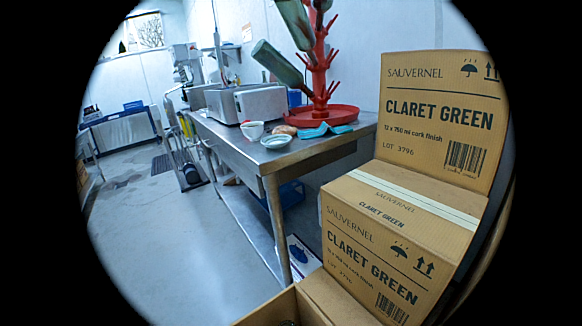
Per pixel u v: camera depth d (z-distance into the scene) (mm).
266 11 1360
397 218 370
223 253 1238
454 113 403
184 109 3162
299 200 1342
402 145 540
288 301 281
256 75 1809
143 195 2000
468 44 525
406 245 329
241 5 1629
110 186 2264
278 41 1364
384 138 582
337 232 499
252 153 547
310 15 688
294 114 972
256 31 1563
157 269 1125
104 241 1337
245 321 237
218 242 1330
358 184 495
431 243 304
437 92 420
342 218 463
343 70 993
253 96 784
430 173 494
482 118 357
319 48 730
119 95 3434
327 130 681
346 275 528
